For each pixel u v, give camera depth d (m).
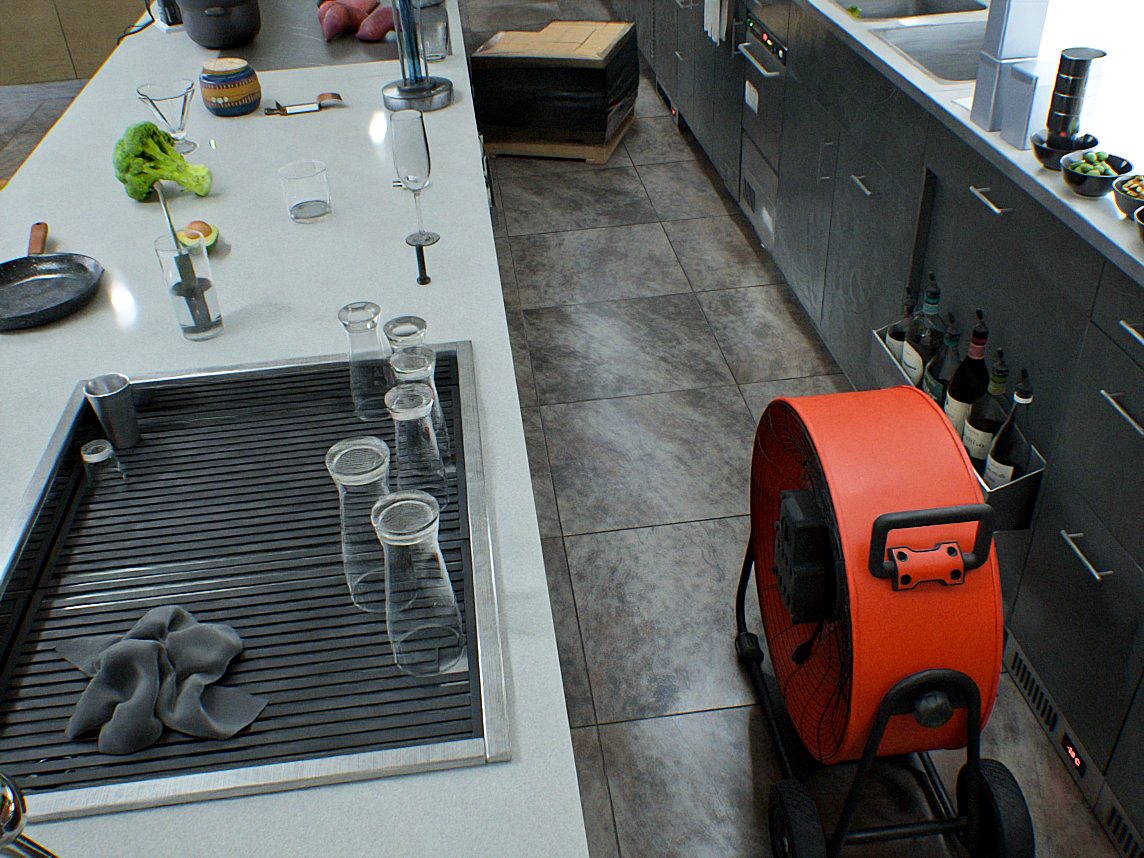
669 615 2.458
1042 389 2.051
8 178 4.978
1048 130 1.902
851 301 2.956
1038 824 1.973
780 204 3.522
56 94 5.957
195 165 2.007
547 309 3.677
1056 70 1.956
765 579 2.245
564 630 2.437
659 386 3.245
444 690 1.071
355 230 1.875
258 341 1.571
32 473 1.329
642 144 4.911
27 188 2.121
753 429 3.038
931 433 1.728
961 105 2.226
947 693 1.636
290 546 1.264
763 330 3.486
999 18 2.001
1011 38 2.000
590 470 2.921
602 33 4.791
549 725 0.968
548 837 0.875
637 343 3.460
